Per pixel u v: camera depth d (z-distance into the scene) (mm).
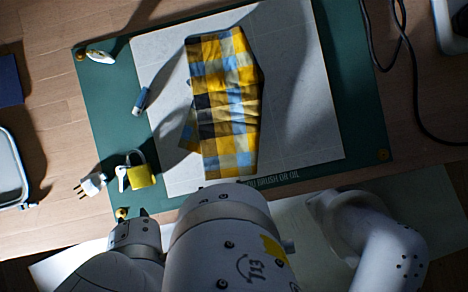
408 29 508
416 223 687
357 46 513
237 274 151
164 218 559
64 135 563
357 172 529
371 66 514
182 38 531
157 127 544
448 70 507
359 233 499
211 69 526
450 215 681
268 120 529
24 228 581
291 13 515
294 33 516
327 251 706
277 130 529
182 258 172
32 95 563
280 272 164
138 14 539
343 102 521
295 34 516
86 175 556
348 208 595
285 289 154
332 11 513
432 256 689
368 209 554
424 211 684
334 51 516
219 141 535
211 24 525
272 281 154
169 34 532
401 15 507
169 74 536
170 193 550
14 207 580
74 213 572
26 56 559
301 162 529
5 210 582
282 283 156
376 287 430
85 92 553
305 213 704
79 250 751
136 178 535
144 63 538
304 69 519
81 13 547
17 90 559
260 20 519
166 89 538
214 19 524
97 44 546
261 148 533
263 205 246
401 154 521
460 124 511
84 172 565
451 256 1265
